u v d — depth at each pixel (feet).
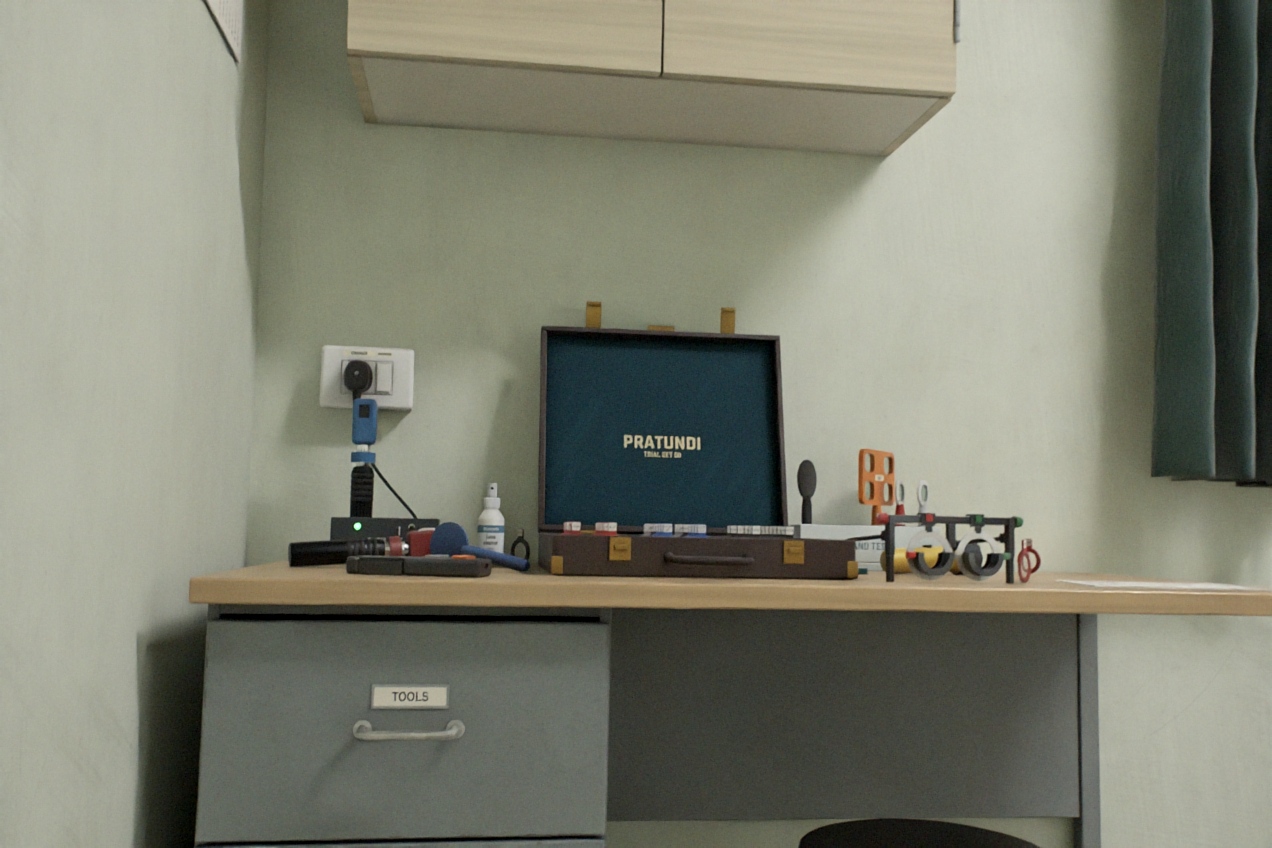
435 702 3.900
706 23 5.124
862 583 4.257
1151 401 6.226
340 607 3.936
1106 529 6.138
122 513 3.595
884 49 5.224
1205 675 6.148
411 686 3.895
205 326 4.593
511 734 3.930
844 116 5.550
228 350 5.022
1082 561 6.107
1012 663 5.889
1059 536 6.101
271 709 3.835
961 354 6.106
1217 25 6.019
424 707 3.896
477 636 3.940
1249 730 6.157
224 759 3.804
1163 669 6.120
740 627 5.720
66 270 3.053
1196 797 6.091
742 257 5.989
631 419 5.630
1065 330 6.192
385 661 3.894
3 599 2.715
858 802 5.731
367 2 4.932
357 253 5.731
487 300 5.798
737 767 5.666
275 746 3.828
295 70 5.759
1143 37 6.379
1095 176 6.281
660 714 5.636
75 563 3.190
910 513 6.004
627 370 5.697
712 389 5.729
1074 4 6.340
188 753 4.548
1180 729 6.108
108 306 3.400
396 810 3.863
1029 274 6.189
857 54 5.206
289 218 5.701
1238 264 5.815
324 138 5.752
